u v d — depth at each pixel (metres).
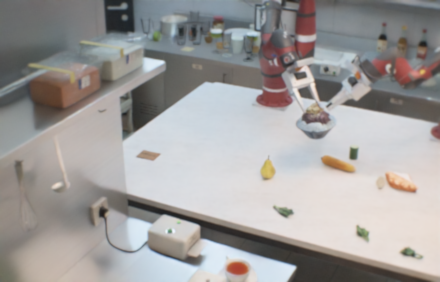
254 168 2.794
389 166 2.814
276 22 2.873
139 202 2.607
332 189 2.632
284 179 2.707
